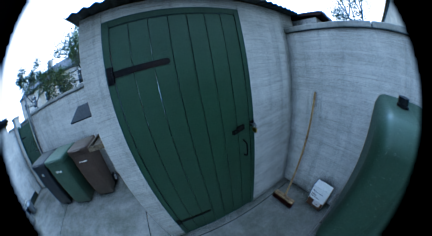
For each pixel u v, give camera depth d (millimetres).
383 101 251
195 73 800
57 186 950
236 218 1222
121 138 676
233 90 939
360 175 266
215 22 778
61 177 1010
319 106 1001
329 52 751
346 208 273
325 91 905
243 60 926
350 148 713
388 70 265
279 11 1025
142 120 719
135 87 667
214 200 1109
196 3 692
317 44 829
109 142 644
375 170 174
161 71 712
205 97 860
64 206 947
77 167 1397
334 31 625
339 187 792
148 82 694
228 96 932
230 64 888
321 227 419
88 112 714
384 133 166
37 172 657
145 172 778
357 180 278
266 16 943
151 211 846
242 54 912
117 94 628
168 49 700
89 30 455
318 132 1058
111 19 504
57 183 983
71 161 1278
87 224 863
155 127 760
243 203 1340
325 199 831
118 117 651
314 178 1136
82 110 728
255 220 1128
